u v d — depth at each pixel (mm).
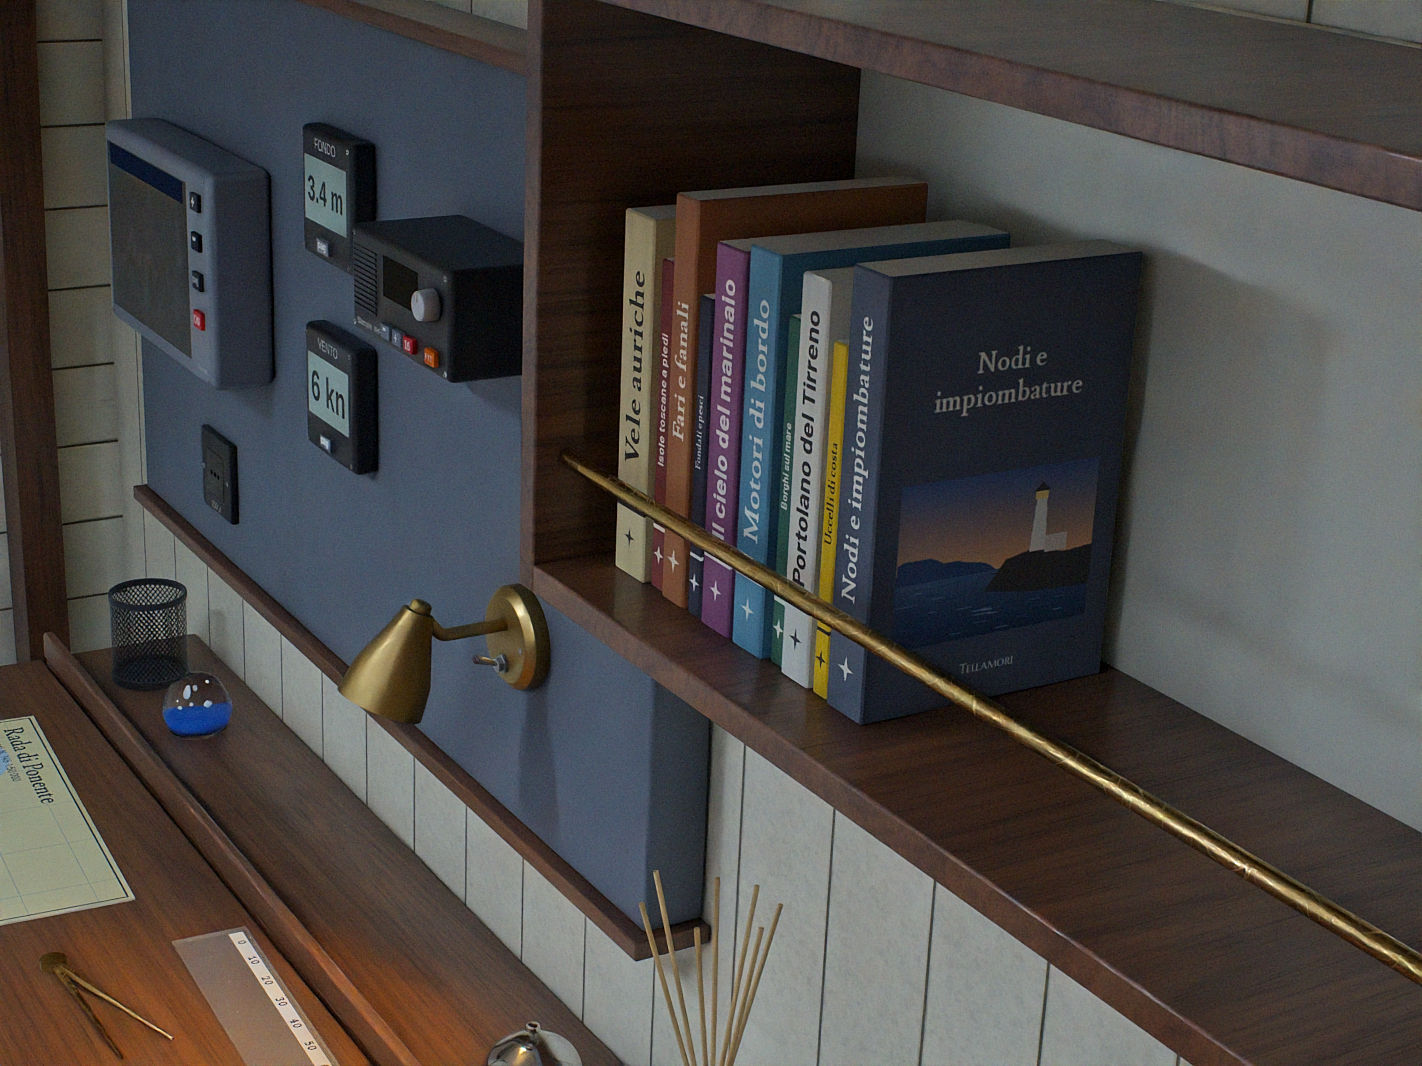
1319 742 1099
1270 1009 898
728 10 1067
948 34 965
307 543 2125
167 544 2667
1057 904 971
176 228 2131
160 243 2177
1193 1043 887
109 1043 1816
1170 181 1132
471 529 1808
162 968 1925
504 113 1658
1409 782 1053
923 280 1068
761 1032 1630
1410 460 1026
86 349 2727
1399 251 1014
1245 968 927
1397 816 1062
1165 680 1187
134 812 2190
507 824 1804
